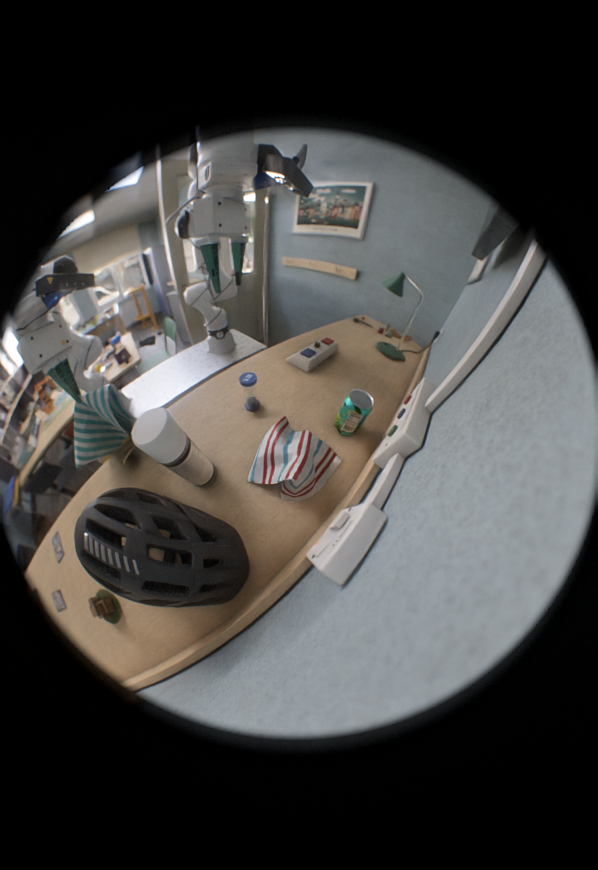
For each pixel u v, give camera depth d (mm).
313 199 487
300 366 539
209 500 310
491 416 82
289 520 309
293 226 736
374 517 146
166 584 138
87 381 336
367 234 568
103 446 264
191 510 275
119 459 318
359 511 156
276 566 258
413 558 78
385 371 613
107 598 123
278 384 503
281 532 295
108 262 1093
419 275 587
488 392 96
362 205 407
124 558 107
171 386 667
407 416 230
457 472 95
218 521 276
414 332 867
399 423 259
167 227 381
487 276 152
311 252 874
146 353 2047
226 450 374
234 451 375
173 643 122
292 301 1339
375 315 978
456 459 106
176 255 585
